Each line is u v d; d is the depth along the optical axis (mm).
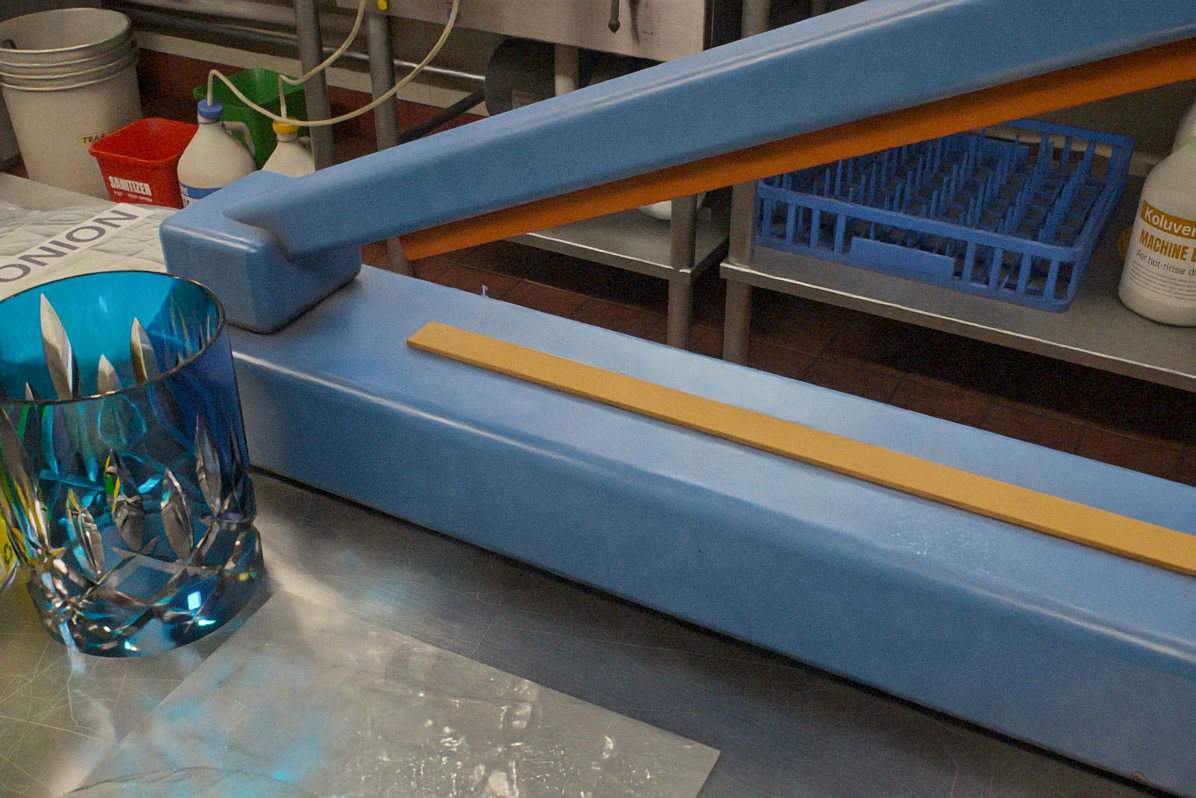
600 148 376
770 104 344
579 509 416
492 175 400
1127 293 1875
